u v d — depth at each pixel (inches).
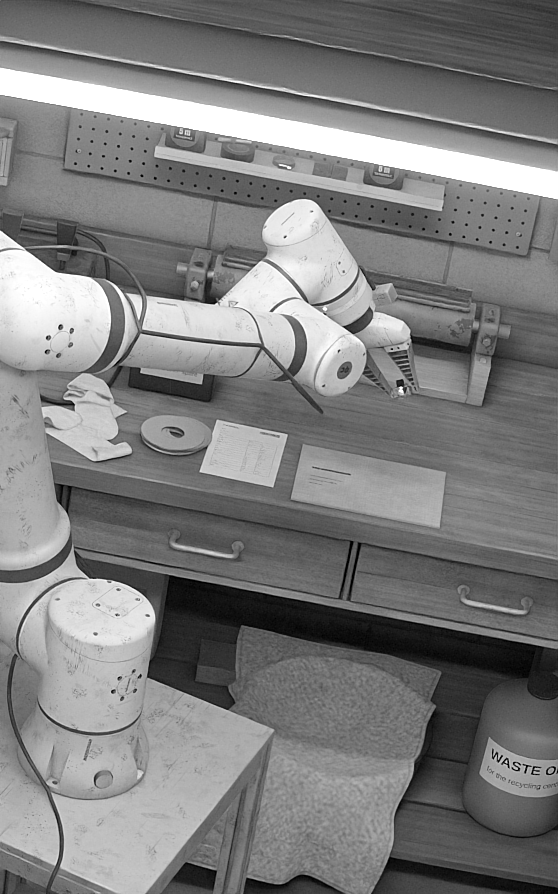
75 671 129.12
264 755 140.82
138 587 175.60
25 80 48.98
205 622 185.35
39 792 132.70
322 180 161.65
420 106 48.06
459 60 47.03
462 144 48.59
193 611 187.41
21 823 130.12
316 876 167.21
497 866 164.76
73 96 49.08
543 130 47.99
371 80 47.91
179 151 161.86
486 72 47.09
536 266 168.22
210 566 154.09
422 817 168.34
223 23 47.26
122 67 48.81
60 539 131.63
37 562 130.75
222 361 125.62
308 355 130.25
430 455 157.49
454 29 46.70
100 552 154.90
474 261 168.64
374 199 166.11
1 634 134.04
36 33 48.27
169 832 131.45
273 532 152.12
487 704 166.24
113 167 167.34
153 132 165.56
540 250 167.54
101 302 117.65
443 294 163.25
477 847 166.28
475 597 152.76
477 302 169.65
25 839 129.00
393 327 140.43
